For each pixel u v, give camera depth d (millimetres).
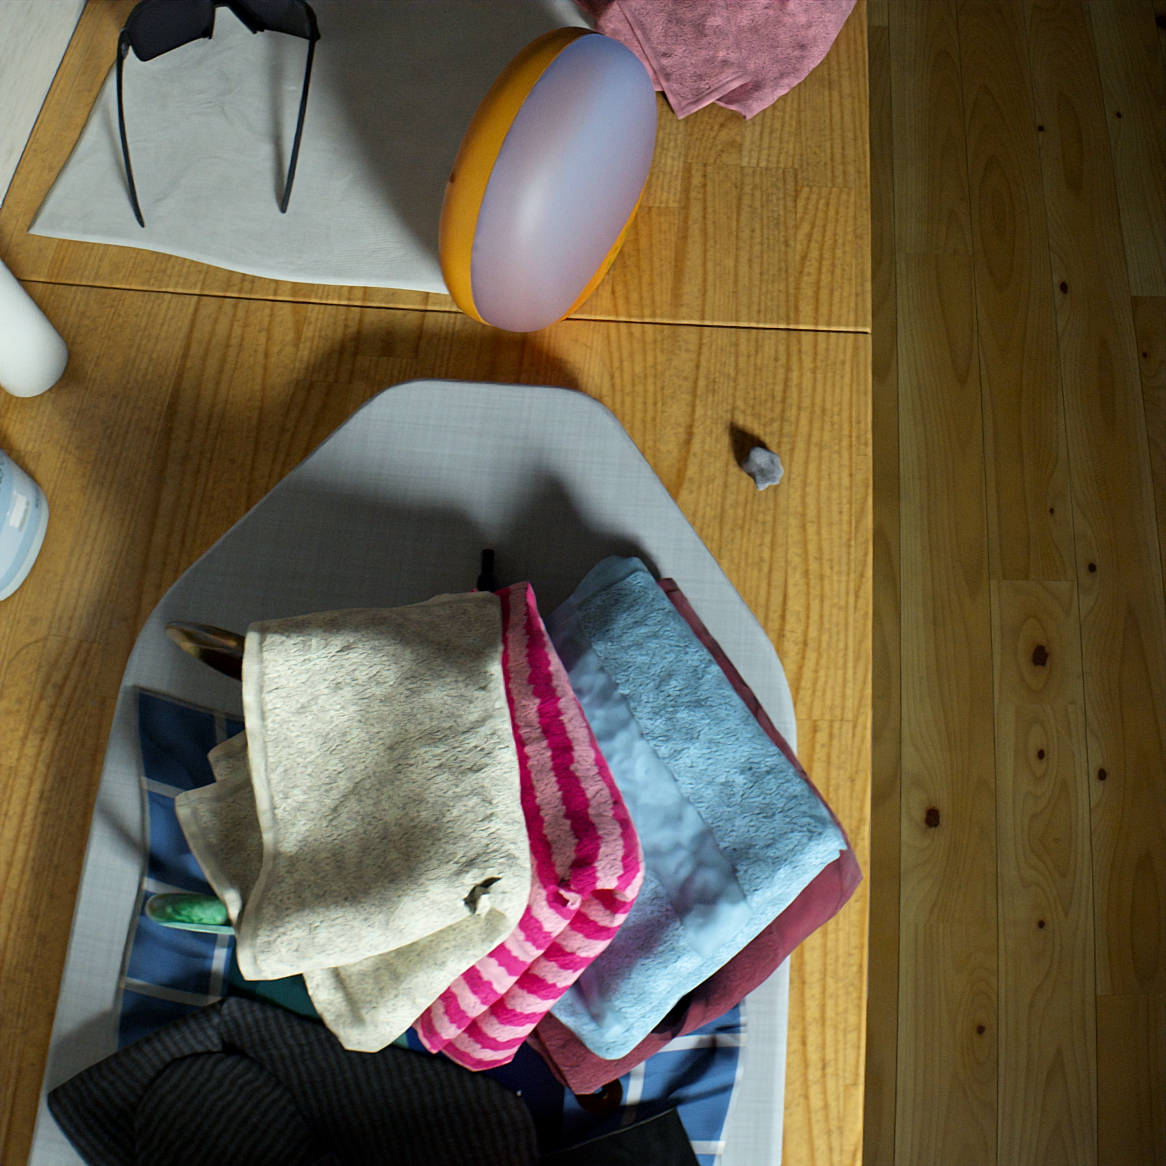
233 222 857
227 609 670
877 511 1616
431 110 914
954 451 1663
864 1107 1199
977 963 1291
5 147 870
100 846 589
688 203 869
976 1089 1207
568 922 514
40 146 895
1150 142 1956
